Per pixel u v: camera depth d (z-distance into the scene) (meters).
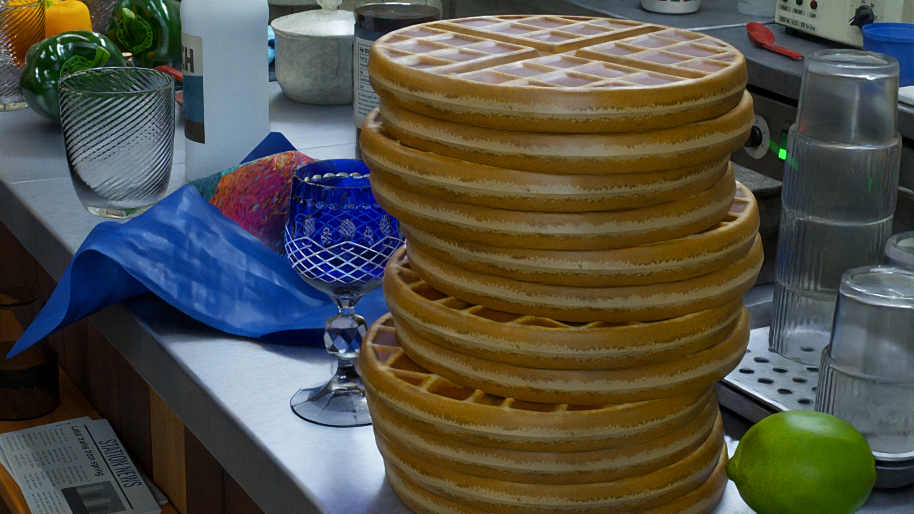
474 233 0.749
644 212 0.745
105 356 1.642
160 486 1.540
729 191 0.791
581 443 0.759
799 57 2.574
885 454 0.843
